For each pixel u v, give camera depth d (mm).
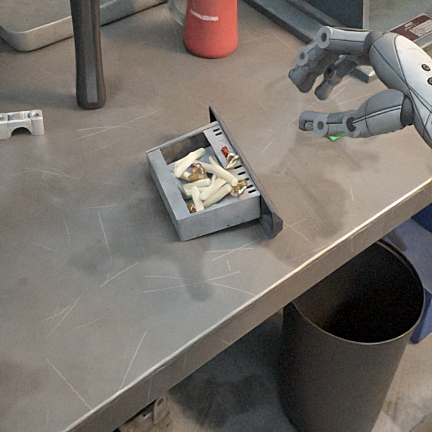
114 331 625
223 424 1423
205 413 1438
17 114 806
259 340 1574
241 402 1461
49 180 761
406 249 1787
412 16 1043
